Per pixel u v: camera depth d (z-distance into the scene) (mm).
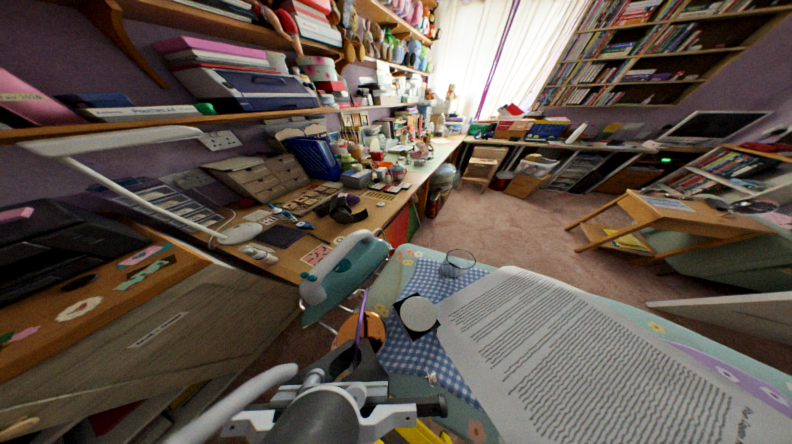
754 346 826
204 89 572
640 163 1978
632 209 1047
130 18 475
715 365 234
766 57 1239
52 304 326
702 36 1257
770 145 1169
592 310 296
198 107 511
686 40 1235
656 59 1403
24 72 401
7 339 278
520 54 1616
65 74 438
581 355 245
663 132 1735
